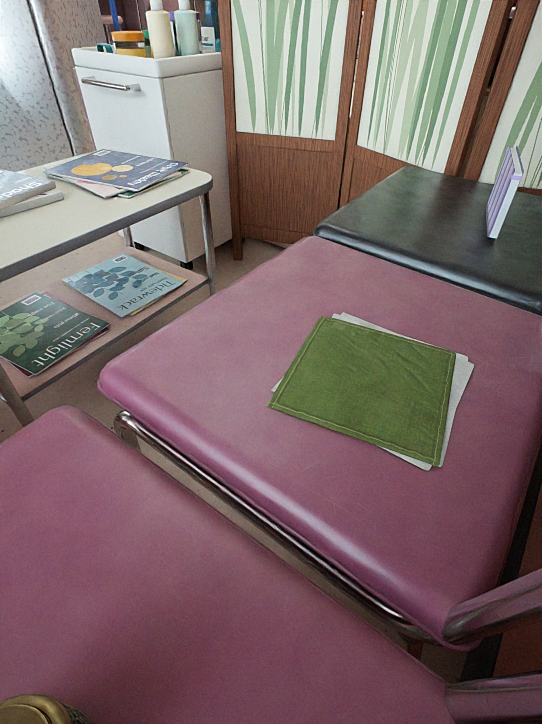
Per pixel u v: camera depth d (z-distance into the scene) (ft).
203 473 1.303
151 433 1.408
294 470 1.111
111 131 4.222
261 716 0.736
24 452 1.120
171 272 3.858
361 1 3.278
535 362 1.475
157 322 4.211
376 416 1.247
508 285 1.887
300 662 0.797
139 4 13.133
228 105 4.052
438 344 1.530
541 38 2.553
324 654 0.808
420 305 1.714
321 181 4.304
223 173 4.596
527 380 1.405
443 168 3.264
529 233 2.275
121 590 0.878
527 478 1.194
